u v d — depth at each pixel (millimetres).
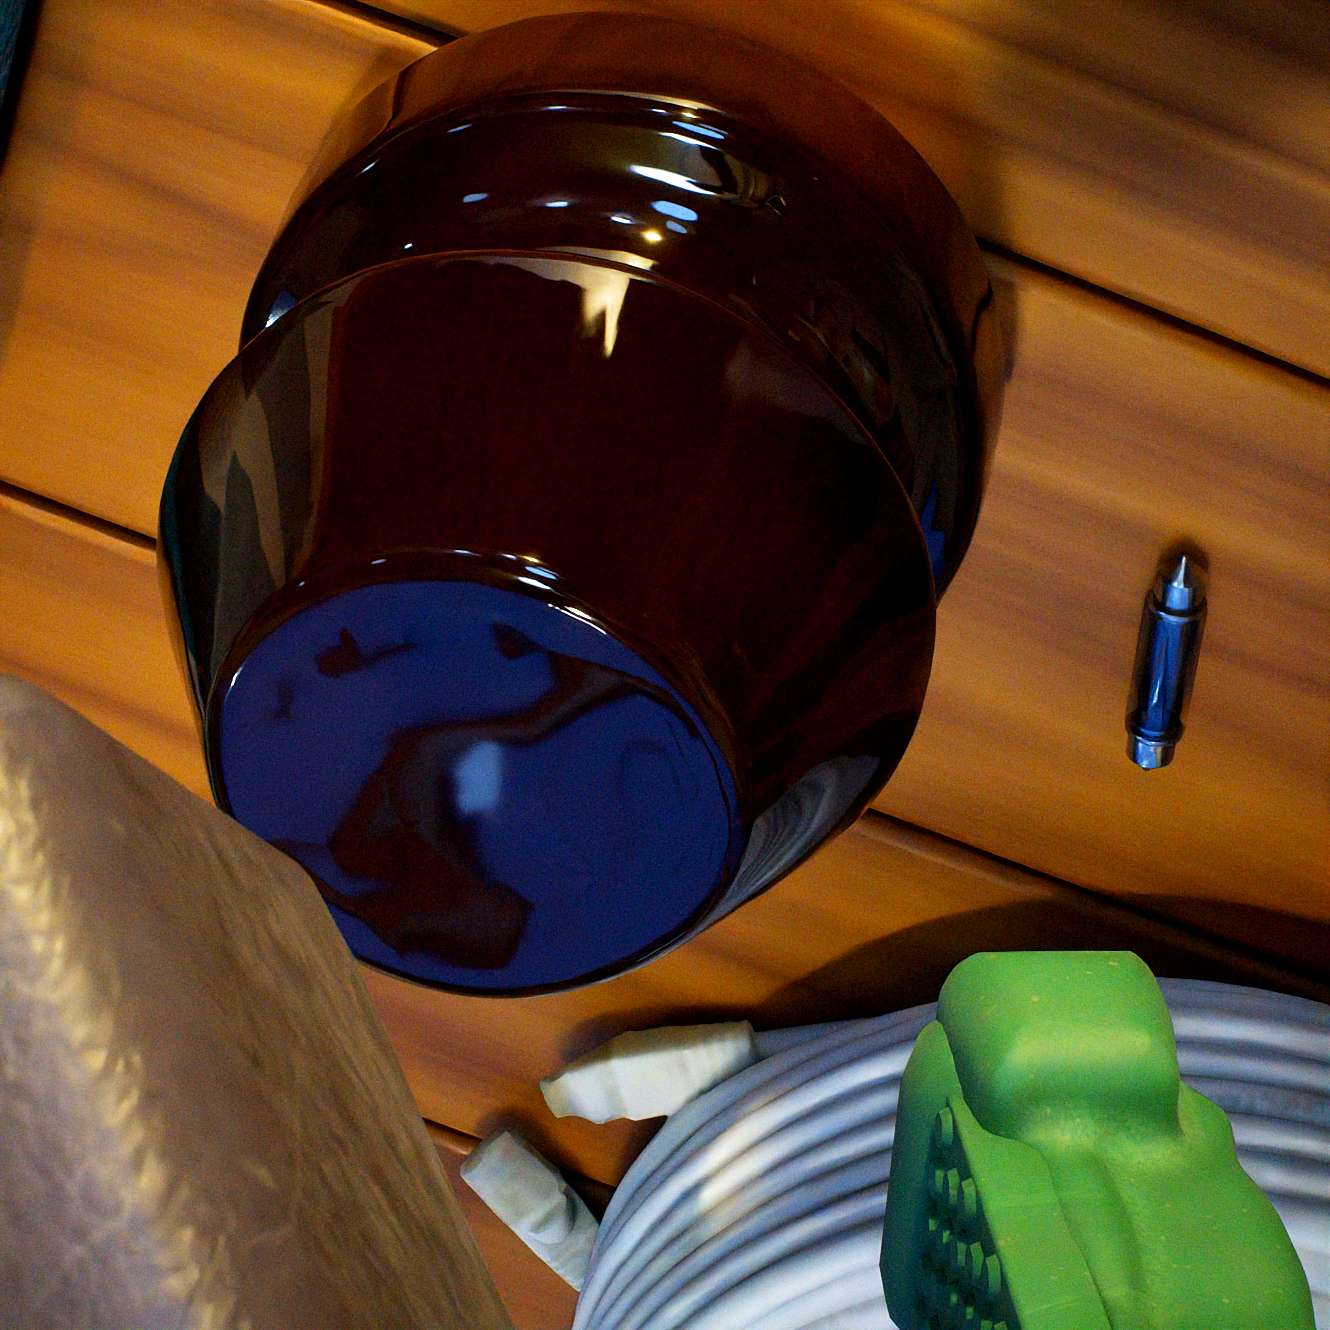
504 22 344
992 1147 190
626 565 266
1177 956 408
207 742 281
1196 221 345
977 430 325
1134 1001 194
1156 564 373
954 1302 190
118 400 383
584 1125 443
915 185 323
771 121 311
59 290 374
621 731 270
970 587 379
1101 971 196
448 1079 442
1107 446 364
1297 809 390
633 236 309
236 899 59
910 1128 199
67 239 370
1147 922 407
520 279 279
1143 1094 191
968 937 411
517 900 284
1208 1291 179
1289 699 381
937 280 317
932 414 322
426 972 290
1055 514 371
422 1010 435
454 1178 454
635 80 311
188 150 360
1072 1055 190
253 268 368
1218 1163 192
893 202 316
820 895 411
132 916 51
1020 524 372
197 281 371
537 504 266
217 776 281
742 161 308
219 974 53
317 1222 51
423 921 287
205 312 373
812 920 414
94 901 50
